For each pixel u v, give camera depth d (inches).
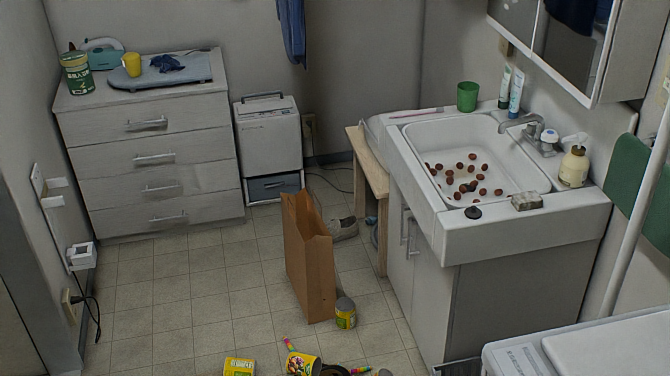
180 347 90.35
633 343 40.78
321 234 91.77
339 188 121.11
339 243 107.99
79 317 91.10
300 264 89.48
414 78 121.10
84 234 102.07
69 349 84.56
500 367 40.78
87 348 90.59
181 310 96.27
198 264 104.67
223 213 109.64
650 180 41.81
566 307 74.00
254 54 110.90
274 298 97.82
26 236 72.69
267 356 88.62
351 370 84.88
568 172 65.45
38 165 82.84
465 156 80.81
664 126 39.46
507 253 65.72
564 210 63.88
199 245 108.61
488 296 69.46
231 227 112.38
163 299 98.28
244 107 109.67
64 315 83.87
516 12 67.75
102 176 99.98
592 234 67.06
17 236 72.32
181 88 95.26
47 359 84.74
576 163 64.73
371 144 96.18
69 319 85.05
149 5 101.80
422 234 75.18
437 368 73.62
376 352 88.65
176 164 101.78
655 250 59.84
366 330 92.00
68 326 84.88
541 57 64.10
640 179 55.57
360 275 101.44
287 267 100.79
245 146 109.40
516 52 81.37
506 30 70.84
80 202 102.76
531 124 73.52
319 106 120.01
